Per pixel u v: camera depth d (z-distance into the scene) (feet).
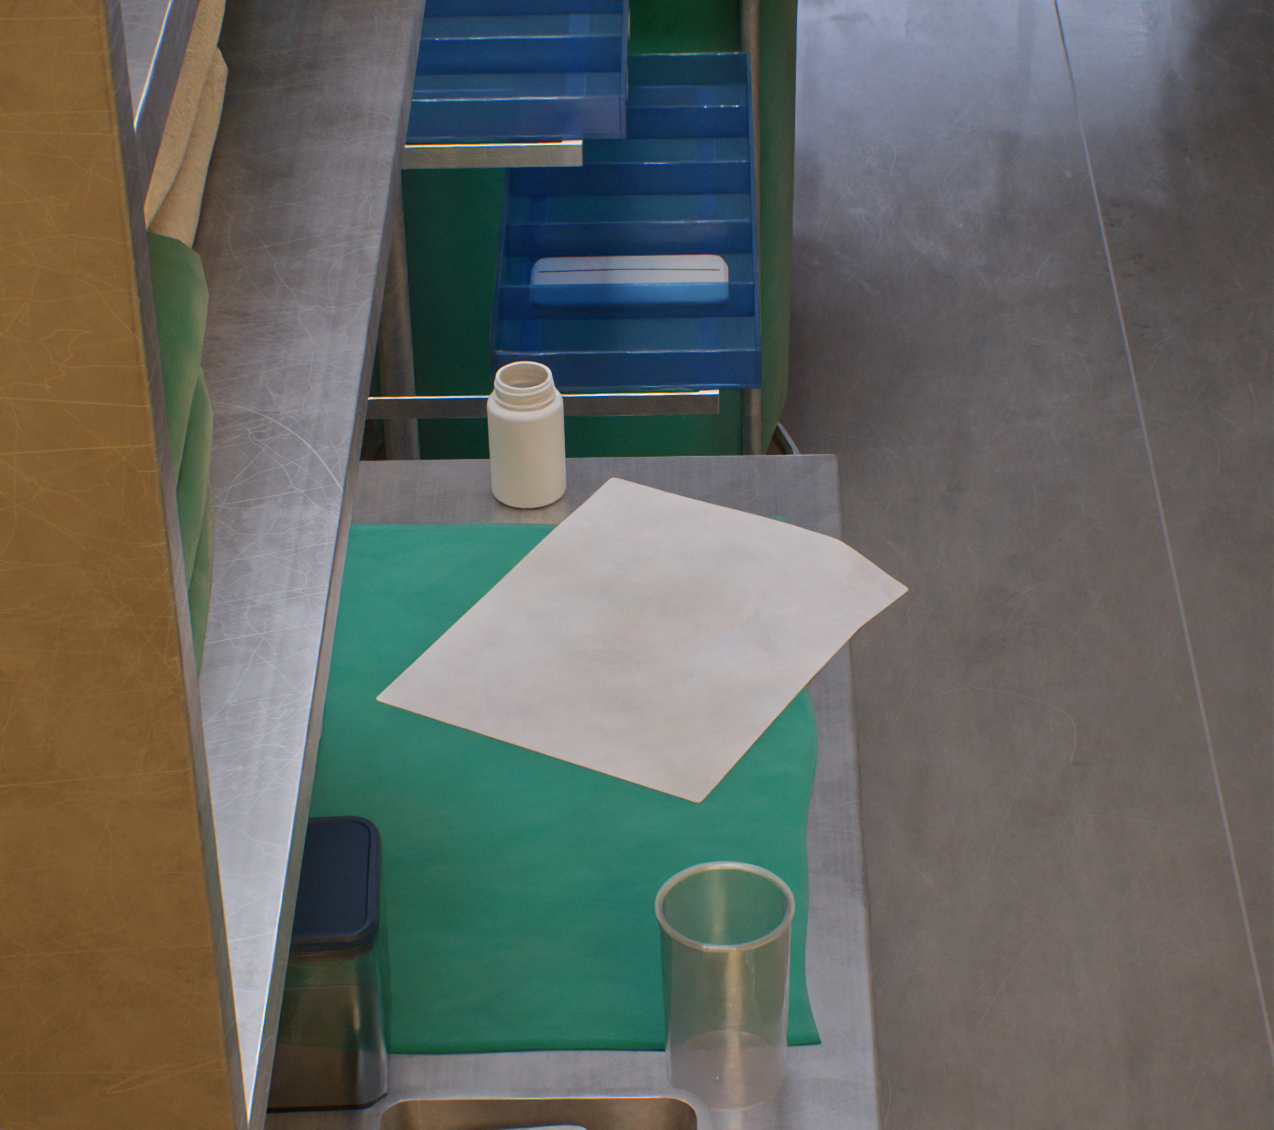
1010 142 14.867
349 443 3.956
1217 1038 10.153
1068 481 12.649
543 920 6.286
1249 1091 9.963
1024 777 11.204
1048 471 12.708
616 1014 6.067
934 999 10.325
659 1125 5.771
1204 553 12.243
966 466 12.749
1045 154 14.769
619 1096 5.757
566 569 7.214
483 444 11.248
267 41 4.834
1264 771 11.200
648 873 6.390
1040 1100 9.954
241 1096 2.975
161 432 2.594
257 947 3.228
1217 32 15.714
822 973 6.152
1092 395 13.140
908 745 11.359
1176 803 11.073
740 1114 5.858
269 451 3.945
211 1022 2.876
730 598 7.113
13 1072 2.909
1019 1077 10.036
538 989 6.128
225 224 4.395
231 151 4.561
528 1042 6.012
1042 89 15.278
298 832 3.406
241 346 4.141
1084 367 13.311
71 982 2.854
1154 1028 10.195
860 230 14.252
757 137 10.706
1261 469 12.686
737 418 11.410
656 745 6.708
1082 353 13.398
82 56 2.395
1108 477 12.665
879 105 15.185
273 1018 3.196
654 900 6.325
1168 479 12.645
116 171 2.444
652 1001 6.094
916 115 15.098
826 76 15.433
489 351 11.029
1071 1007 10.281
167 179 4.150
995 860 10.858
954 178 14.608
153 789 2.743
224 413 4.016
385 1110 5.742
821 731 6.741
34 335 2.517
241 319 4.195
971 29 15.796
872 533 12.397
